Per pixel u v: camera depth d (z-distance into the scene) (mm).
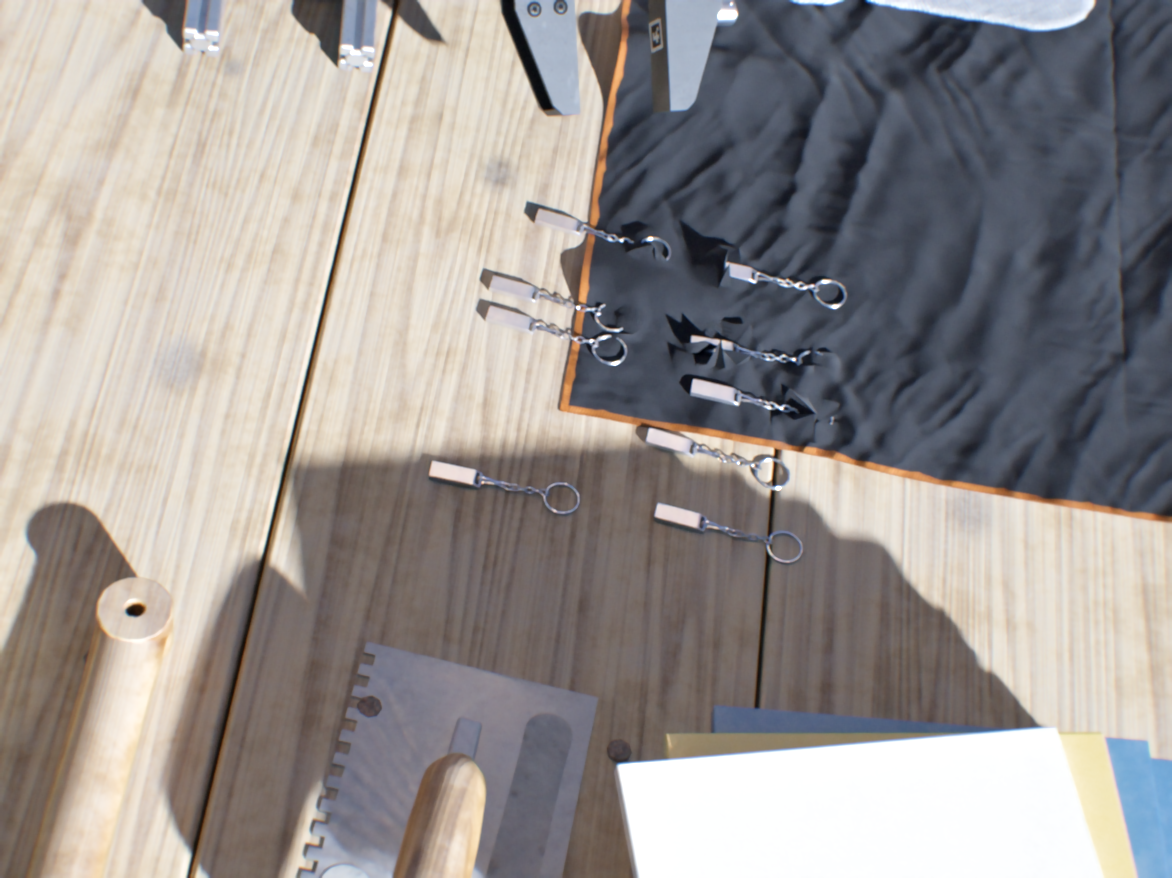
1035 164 1267
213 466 1066
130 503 1047
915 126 1268
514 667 1026
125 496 1049
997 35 1325
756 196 1220
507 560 1060
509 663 1027
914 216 1229
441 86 1234
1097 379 1180
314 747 987
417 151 1203
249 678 1003
